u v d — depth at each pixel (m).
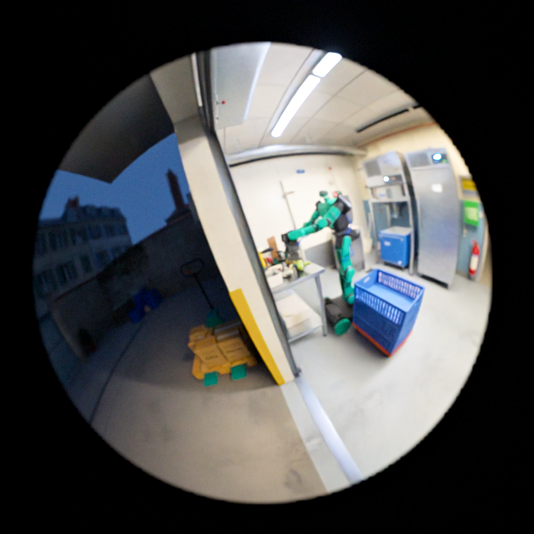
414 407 0.309
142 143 0.565
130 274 4.480
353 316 1.317
